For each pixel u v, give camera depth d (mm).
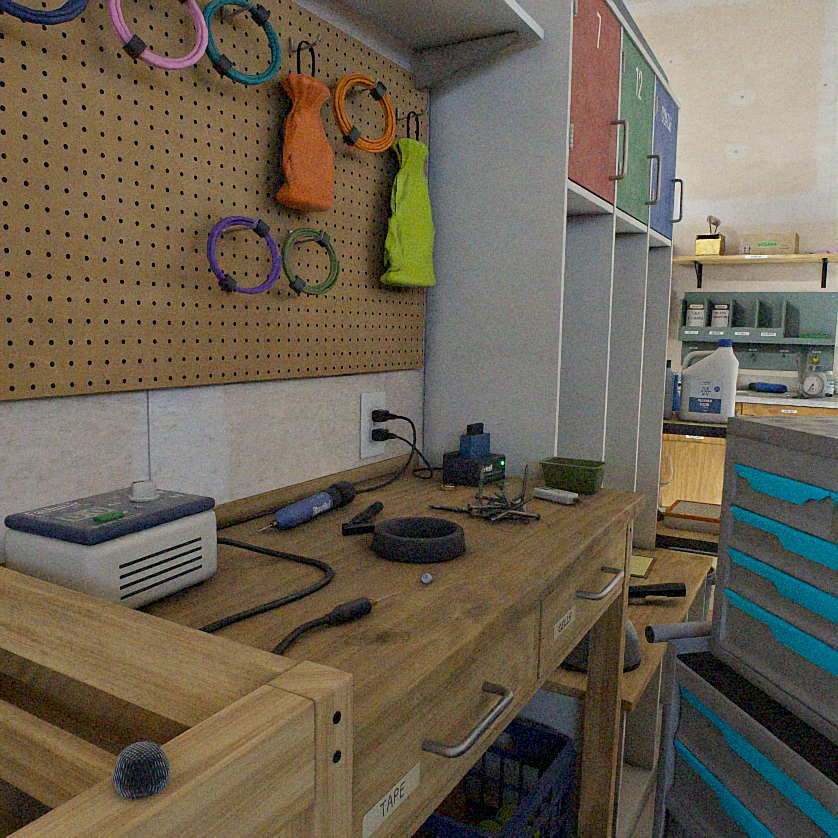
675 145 2376
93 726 679
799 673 913
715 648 1076
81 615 534
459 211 1584
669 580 2246
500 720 886
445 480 1474
